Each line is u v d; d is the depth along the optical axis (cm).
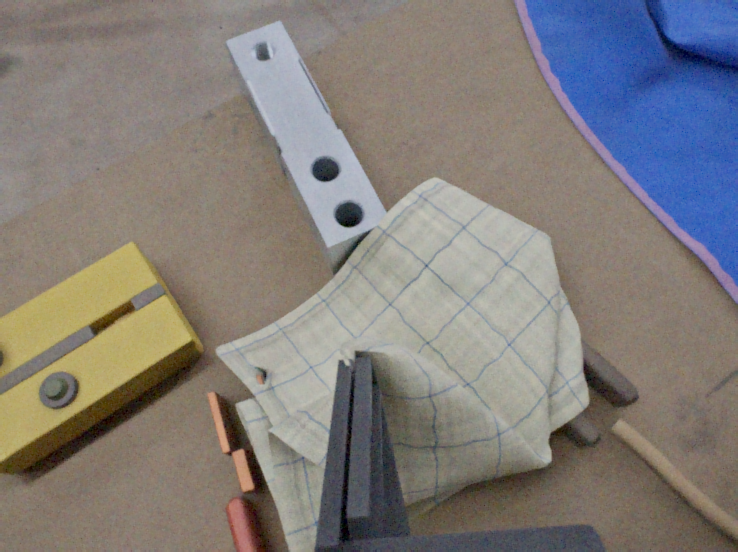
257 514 25.7
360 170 28.2
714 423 26.7
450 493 25.7
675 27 34.6
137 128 142.6
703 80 33.6
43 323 26.5
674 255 29.8
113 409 26.9
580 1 33.8
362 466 13.6
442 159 32.3
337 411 15.9
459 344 26.2
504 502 25.7
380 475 14.8
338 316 28.7
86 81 148.3
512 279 26.2
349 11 155.0
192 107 144.6
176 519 25.7
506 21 35.8
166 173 32.3
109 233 31.0
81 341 26.1
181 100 145.5
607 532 25.2
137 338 26.1
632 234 30.3
